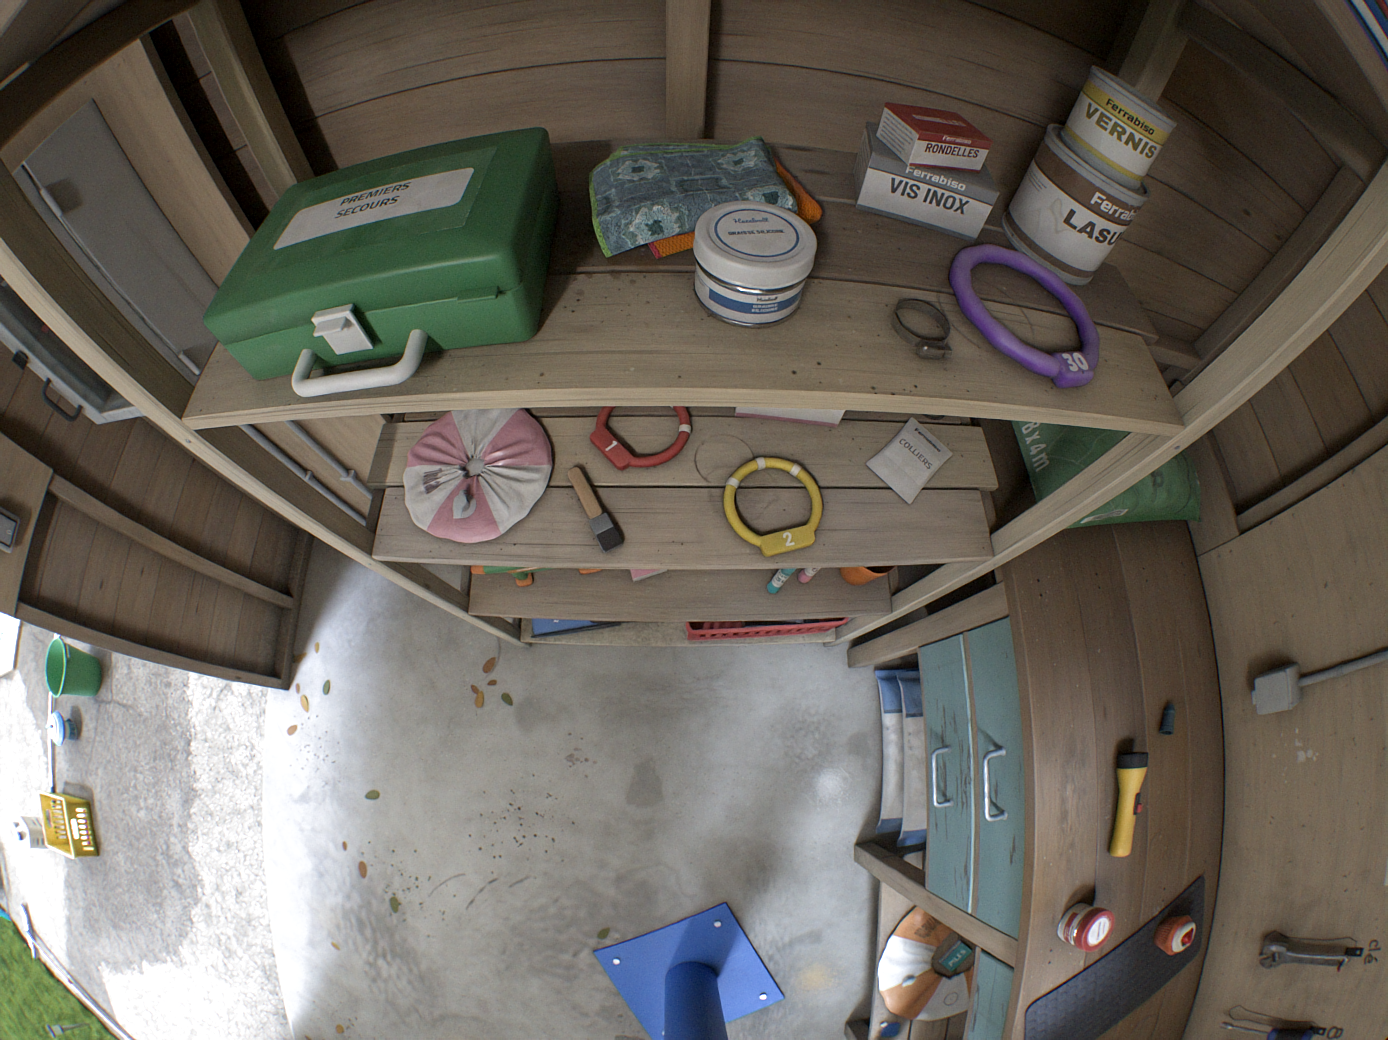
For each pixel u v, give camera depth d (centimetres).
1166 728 51.5
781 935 106.9
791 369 30.0
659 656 143.0
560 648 143.3
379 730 129.3
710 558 62.3
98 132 20.1
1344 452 31.3
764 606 97.8
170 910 82.9
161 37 18.6
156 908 80.9
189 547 98.0
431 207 26.1
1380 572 22.4
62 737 94.3
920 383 29.9
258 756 120.9
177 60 22.5
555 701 136.6
